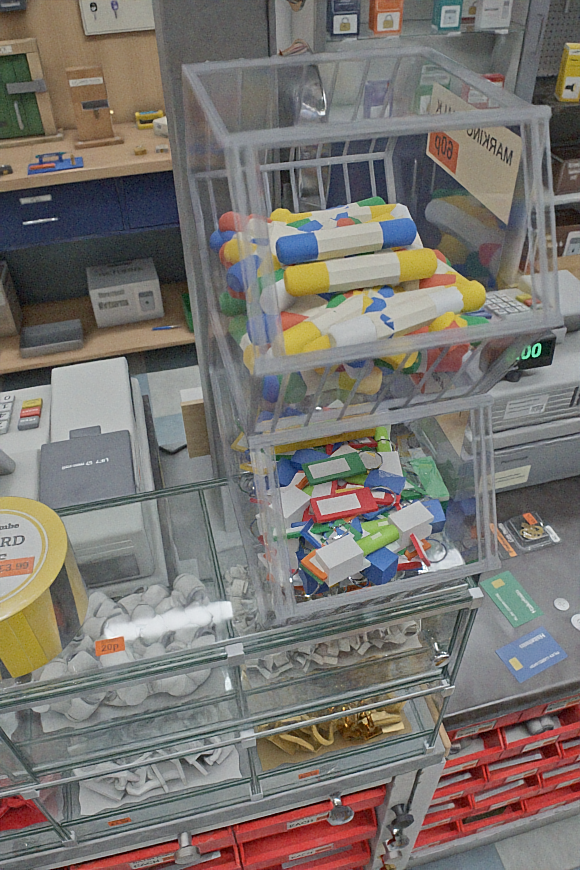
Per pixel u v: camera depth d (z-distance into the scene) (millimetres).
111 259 2932
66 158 2240
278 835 953
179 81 567
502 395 991
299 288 356
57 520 506
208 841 778
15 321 2755
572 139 3041
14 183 2133
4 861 663
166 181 2279
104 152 2271
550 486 1142
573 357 1049
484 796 1327
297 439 535
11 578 467
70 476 730
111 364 958
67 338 2740
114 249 2906
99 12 2230
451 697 870
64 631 496
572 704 1029
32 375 2836
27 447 817
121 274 2766
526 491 1135
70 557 493
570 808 1467
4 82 2235
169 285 3044
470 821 1436
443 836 1374
